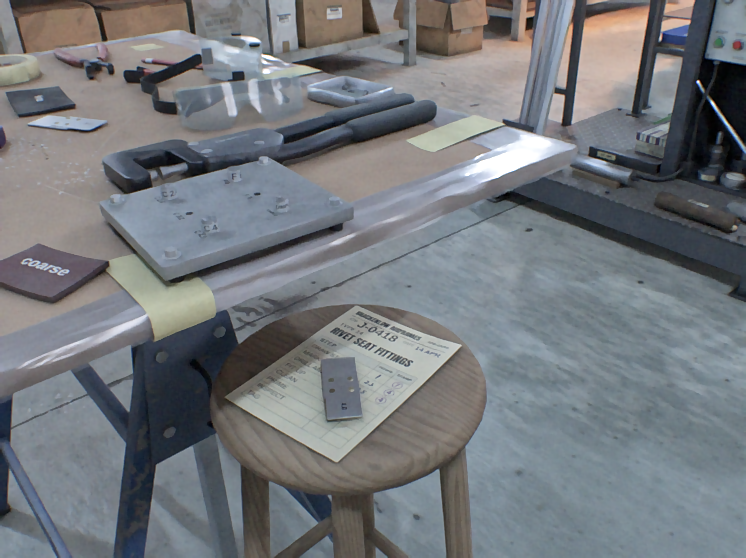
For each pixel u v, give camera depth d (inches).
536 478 54.60
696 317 73.53
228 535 37.88
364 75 165.22
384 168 27.38
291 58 149.60
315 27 152.14
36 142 31.10
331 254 22.23
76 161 28.87
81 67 43.46
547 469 55.39
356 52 186.77
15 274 19.99
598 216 87.63
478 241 89.78
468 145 29.46
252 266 20.73
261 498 31.52
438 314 75.17
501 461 56.25
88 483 55.22
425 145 29.47
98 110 35.22
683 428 59.07
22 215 24.30
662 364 66.73
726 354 67.86
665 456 56.32
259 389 27.54
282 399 27.03
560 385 64.36
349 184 26.05
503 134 30.58
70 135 31.85
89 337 17.75
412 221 24.19
